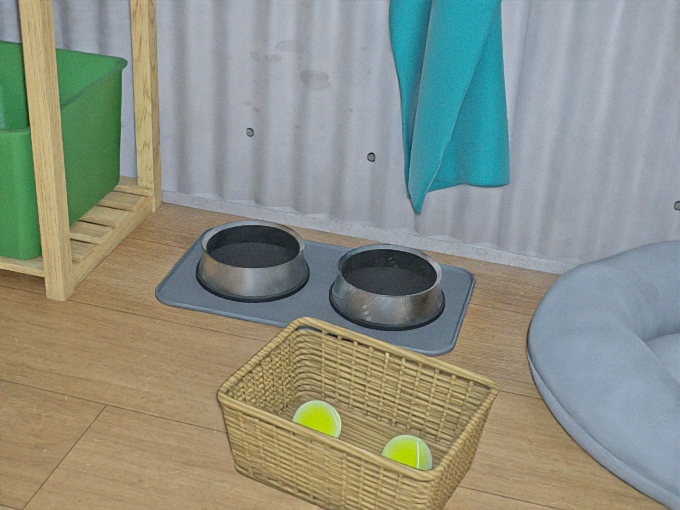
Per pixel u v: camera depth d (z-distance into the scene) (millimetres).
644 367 1379
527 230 1887
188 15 1868
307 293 1785
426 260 1797
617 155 1765
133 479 1371
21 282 1776
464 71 1623
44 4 1503
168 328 1679
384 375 1457
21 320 1677
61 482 1358
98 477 1370
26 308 1708
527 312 1776
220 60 1898
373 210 1958
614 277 1550
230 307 1735
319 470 1301
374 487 1267
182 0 1860
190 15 1867
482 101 1712
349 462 1268
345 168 1920
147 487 1359
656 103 1722
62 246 1688
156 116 1945
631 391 1354
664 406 1334
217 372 1584
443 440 1473
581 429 1385
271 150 1947
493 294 1821
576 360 1407
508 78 1775
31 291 1753
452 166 1813
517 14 1721
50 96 1567
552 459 1448
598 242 1847
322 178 1957
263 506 1340
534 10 1700
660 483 1306
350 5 1781
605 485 1407
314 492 1331
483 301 1799
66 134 1747
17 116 2017
